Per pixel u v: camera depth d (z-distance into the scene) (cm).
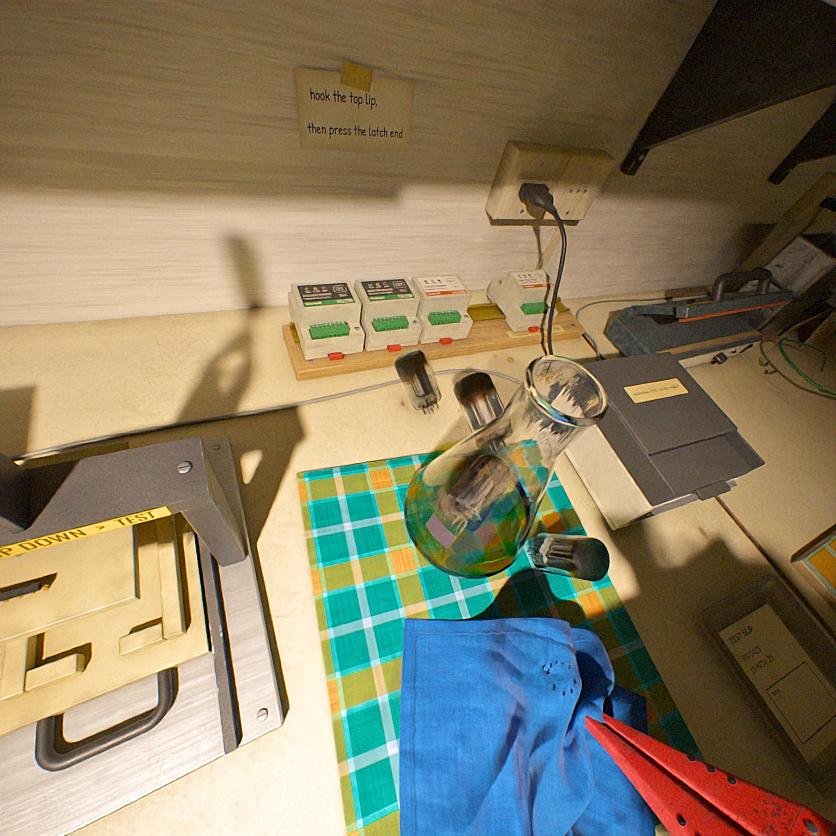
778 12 39.5
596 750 31.9
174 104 33.5
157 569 30.5
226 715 26.8
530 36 39.7
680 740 33.9
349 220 47.9
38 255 38.5
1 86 29.2
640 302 85.3
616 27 42.2
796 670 40.0
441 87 40.2
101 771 24.7
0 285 39.4
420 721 30.3
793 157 69.4
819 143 66.2
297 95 36.0
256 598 31.9
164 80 32.2
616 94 48.2
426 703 31.1
